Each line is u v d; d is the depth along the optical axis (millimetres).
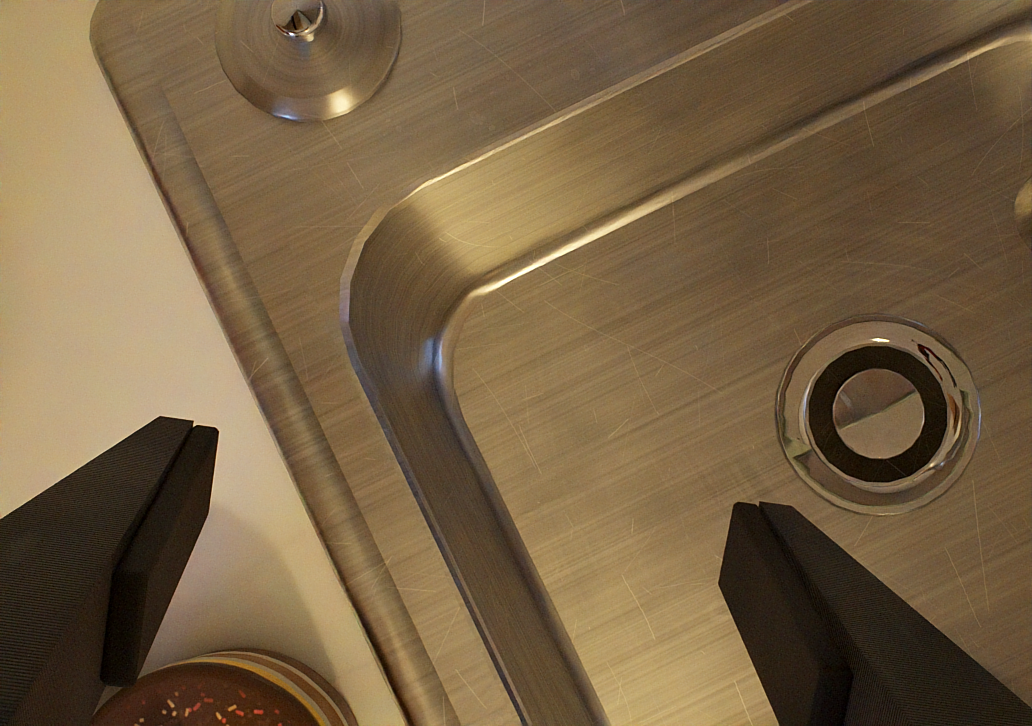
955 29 749
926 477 761
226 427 612
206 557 606
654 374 773
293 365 611
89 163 625
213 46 626
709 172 780
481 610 607
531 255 777
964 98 781
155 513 108
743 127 741
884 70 759
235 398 613
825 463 765
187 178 619
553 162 663
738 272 776
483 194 661
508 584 703
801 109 757
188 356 615
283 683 543
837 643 105
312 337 612
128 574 98
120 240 621
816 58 693
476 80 620
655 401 771
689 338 774
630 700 756
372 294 652
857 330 770
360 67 614
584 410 772
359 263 623
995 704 95
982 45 782
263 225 617
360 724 597
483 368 776
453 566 602
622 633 760
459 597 599
